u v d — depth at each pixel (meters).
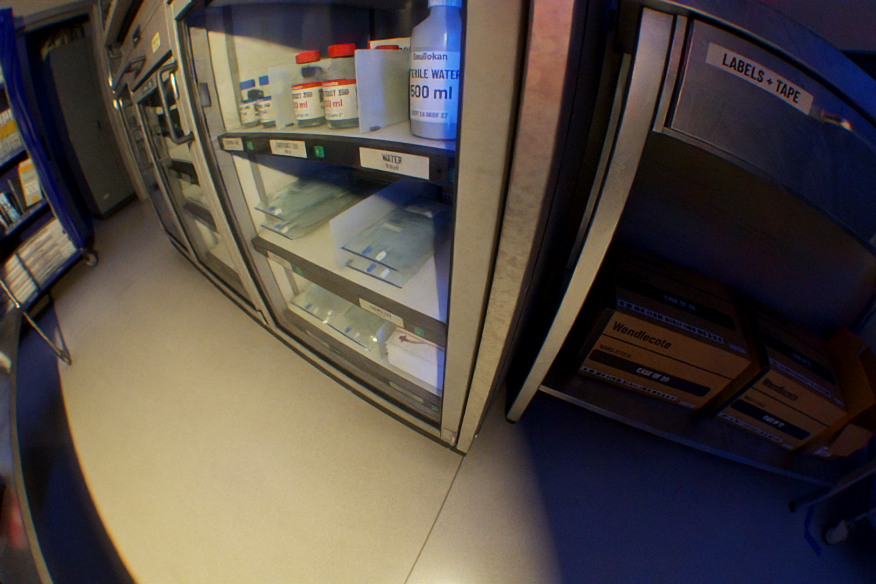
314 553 0.480
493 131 0.184
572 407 0.802
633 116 0.249
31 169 0.595
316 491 0.601
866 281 0.320
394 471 0.663
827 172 0.123
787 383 0.344
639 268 0.602
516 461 0.687
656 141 0.629
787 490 0.420
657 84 0.214
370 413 0.784
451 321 0.331
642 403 0.571
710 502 0.502
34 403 0.465
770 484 0.466
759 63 0.124
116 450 0.520
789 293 0.564
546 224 0.251
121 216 1.859
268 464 0.634
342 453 0.688
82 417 0.545
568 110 0.172
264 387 0.812
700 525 0.460
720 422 0.499
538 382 0.600
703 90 0.177
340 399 0.811
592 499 0.588
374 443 0.718
